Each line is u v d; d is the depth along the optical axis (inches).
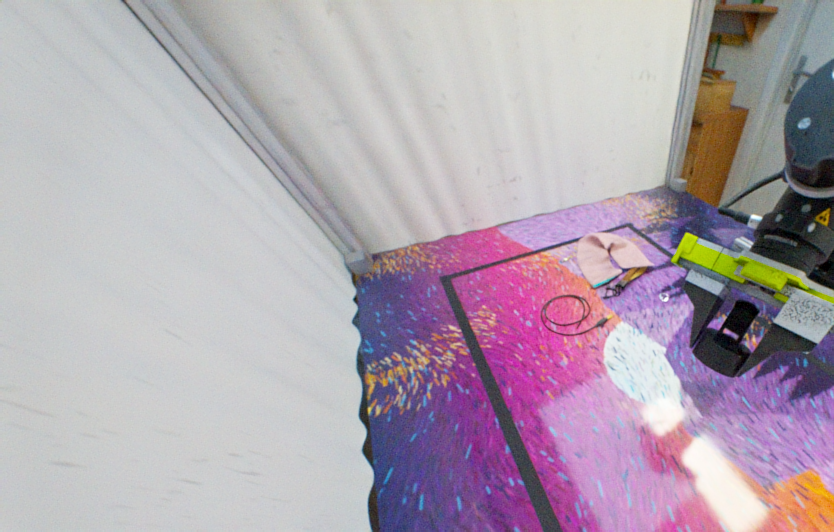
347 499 12.45
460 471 14.61
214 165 14.07
